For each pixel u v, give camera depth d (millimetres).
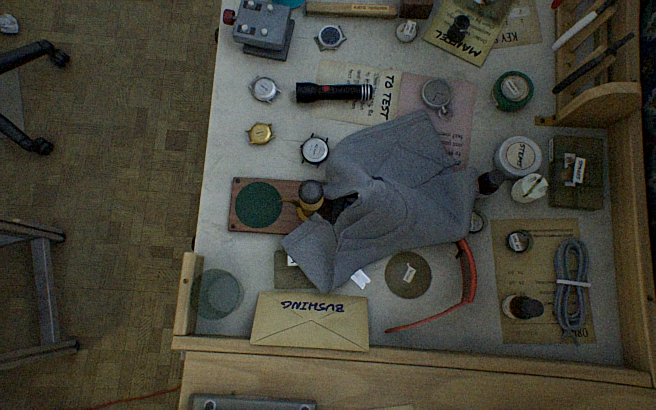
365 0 800
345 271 676
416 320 699
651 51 724
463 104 765
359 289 707
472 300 661
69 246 1631
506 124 759
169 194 1668
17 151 1694
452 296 706
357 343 642
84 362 1559
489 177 662
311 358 639
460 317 700
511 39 787
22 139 1600
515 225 727
